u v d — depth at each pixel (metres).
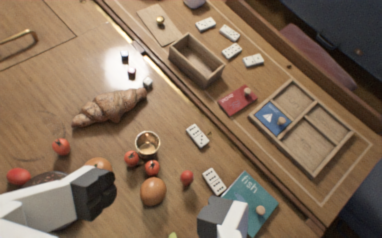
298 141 0.643
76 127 0.578
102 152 0.564
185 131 0.613
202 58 0.695
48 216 0.120
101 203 0.129
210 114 0.642
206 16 0.772
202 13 0.774
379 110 1.203
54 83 0.612
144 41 0.700
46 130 0.565
